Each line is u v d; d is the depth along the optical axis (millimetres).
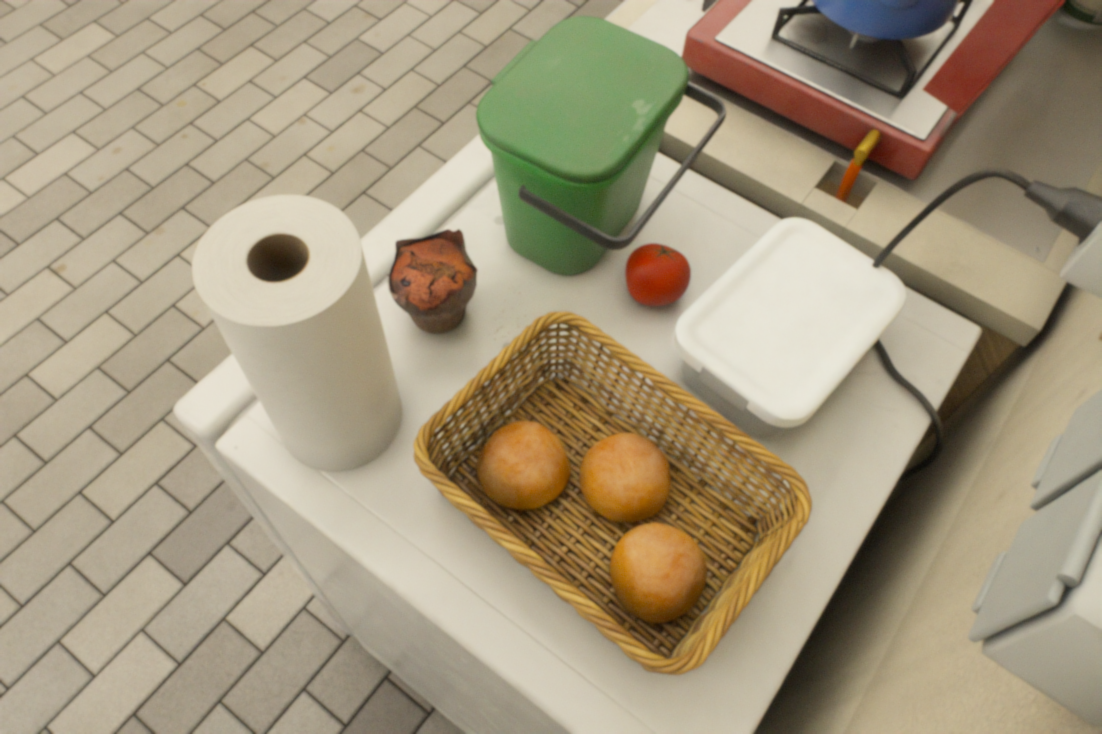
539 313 816
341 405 634
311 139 2086
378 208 1980
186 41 2252
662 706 637
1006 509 598
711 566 685
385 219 876
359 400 644
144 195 1984
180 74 2187
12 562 1528
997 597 328
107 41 2244
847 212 882
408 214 878
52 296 1824
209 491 1611
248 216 571
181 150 2052
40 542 1548
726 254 861
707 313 735
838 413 771
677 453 745
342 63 2229
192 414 753
